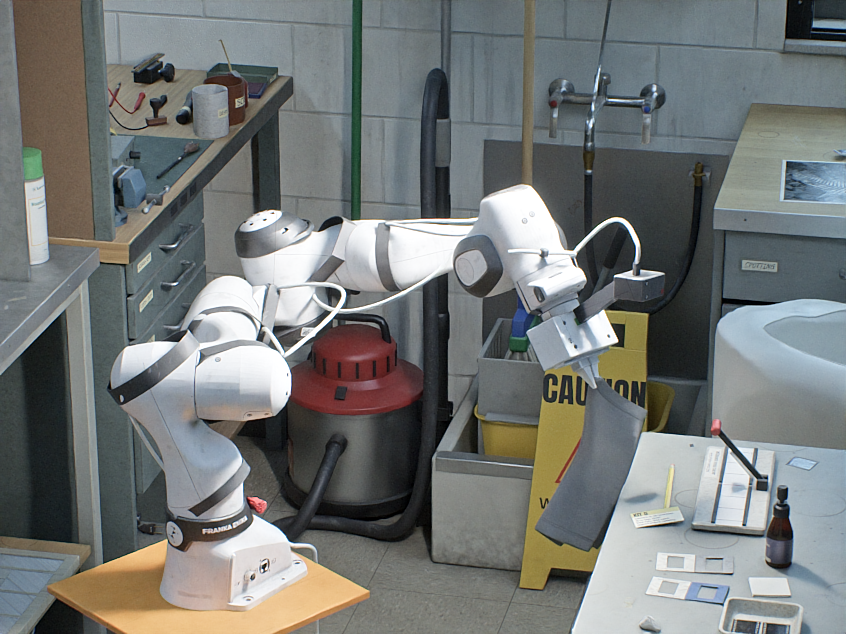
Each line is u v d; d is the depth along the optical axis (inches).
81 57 174.47
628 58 211.70
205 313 144.15
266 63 219.23
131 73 219.09
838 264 186.05
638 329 199.13
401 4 214.43
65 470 187.67
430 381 204.35
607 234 217.77
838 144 199.96
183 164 195.44
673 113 212.61
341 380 213.59
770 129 203.72
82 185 178.15
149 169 194.29
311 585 146.02
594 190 216.53
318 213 223.46
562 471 202.65
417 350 226.32
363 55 216.93
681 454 145.71
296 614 142.78
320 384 214.26
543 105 214.94
